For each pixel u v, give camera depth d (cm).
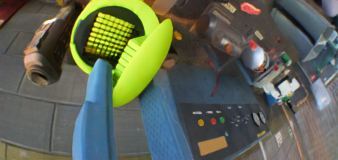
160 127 9.2
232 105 70.1
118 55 13.1
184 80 61.6
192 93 58.8
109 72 8.4
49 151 29.8
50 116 36.7
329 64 181.4
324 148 147.4
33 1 59.5
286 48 79.2
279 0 101.9
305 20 76.1
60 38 14.9
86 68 11.7
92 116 5.3
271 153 91.5
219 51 68.2
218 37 39.1
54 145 32.0
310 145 201.7
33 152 25.5
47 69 11.6
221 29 40.0
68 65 53.0
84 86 51.8
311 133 211.4
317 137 187.1
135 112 57.4
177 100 51.7
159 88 11.6
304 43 86.5
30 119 30.9
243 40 48.3
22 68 37.3
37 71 10.5
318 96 207.8
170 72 60.0
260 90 145.0
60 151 32.1
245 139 57.8
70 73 51.2
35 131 30.1
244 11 48.5
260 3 45.0
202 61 72.5
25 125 28.4
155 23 12.1
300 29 90.7
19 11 47.6
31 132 28.8
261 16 51.4
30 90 36.1
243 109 74.4
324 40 73.0
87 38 10.6
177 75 61.2
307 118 234.1
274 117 147.6
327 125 164.2
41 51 10.7
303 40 87.0
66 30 16.6
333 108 155.6
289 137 146.7
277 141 111.0
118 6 9.4
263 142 94.5
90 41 10.6
